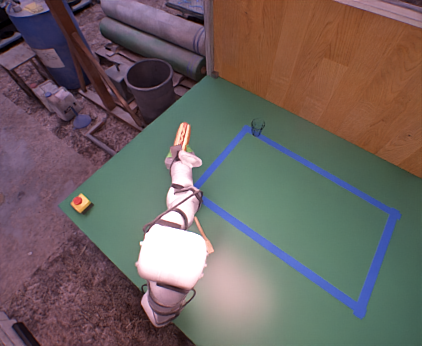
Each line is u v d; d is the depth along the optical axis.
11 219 2.068
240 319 0.919
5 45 3.360
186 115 1.477
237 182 1.230
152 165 1.294
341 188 1.198
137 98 2.258
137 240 1.087
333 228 1.095
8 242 1.963
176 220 0.504
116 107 2.667
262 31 1.202
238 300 0.953
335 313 0.920
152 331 1.628
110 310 1.698
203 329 0.905
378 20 0.867
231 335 0.893
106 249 1.068
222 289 0.975
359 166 1.262
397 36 0.865
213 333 0.897
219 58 1.531
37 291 1.769
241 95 1.557
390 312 0.916
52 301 1.733
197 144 1.360
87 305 1.717
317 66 1.149
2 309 1.709
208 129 1.415
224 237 1.086
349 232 1.083
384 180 1.216
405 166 1.226
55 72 2.698
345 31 0.963
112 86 2.194
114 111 2.636
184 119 1.460
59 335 1.623
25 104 2.817
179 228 0.423
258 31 1.216
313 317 0.916
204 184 1.228
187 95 1.568
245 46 1.335
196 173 1.263
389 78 0.983
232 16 1.248
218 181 1.235
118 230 1.113
